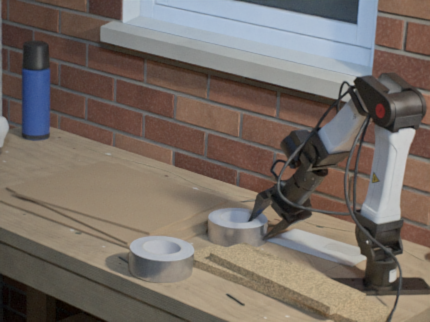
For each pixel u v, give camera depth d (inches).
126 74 130.02
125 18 129.27
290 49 117.78
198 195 116.00
